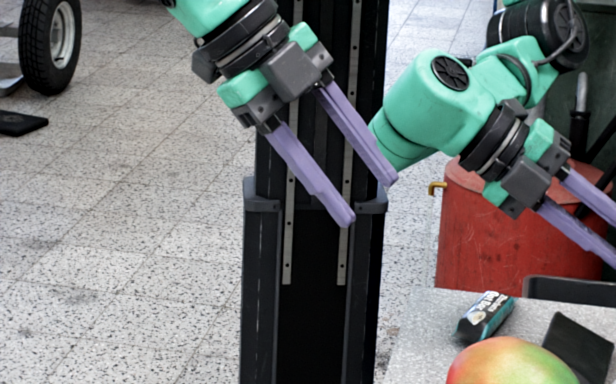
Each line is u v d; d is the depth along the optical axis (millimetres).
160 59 6198
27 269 3764
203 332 3430
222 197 4420
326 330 1838
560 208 1218
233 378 3195
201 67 1094
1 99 5432
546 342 1219
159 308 3558
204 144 4969
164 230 4107
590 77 3080
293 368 1854
